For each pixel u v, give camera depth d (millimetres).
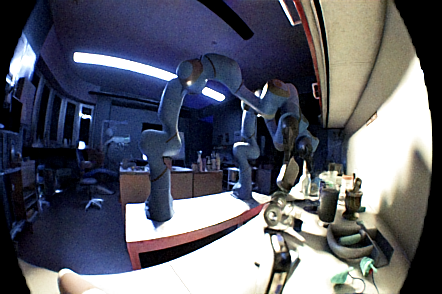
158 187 593
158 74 2705
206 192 1994
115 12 1153
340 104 599
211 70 523
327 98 573
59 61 1051
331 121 964
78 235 914
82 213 1423
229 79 524
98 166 2948
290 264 94
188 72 477
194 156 6847
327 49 264
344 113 698
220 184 2204
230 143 5178
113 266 839
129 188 1221
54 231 592
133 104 4695
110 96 3398
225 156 5205
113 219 1718
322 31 212
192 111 6699
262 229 341
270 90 481
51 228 574
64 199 1442
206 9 1578
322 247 200
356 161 572
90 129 3453
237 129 4930
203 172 1950
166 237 472
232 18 1333
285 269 94
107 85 3520
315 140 512
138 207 682
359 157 506
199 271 192
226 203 926
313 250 204
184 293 140
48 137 1394
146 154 557
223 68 501
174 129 625
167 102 562
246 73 3464
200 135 7095
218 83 4200
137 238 406
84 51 1574
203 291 149
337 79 395
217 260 224
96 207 1855
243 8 1502
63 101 1992
